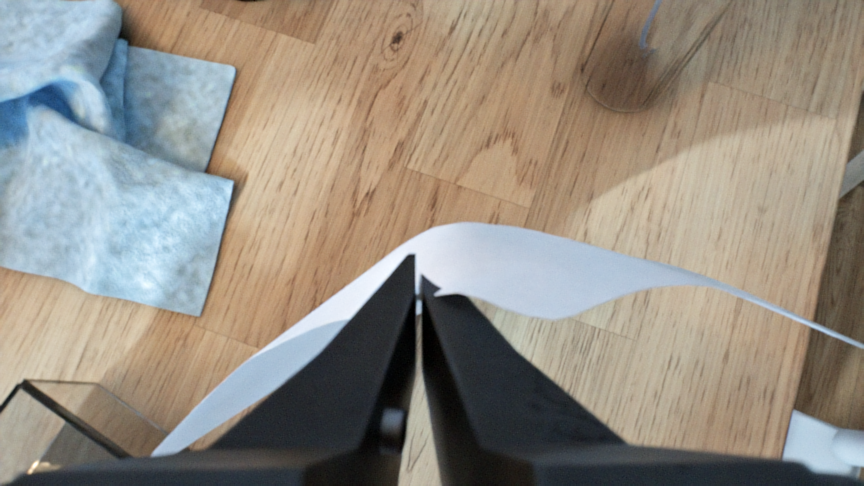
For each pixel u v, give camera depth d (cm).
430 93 46.2
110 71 45.3
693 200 44.3
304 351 26.7
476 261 11.4
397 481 10.6
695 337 42.2
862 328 116.0
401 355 9.9
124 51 46.4
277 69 46.7
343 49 47.0
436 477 40.3
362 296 14.4
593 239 43.7
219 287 43.1
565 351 42.0
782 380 41.6
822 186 44.5
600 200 44.4
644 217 44.1
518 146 45.3
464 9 47.7
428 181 44.7
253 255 43.5
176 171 42.6
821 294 117.4
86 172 41.8
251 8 47.8
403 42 47.1
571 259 11.9
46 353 42.1
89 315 42.7
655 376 41.7
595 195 44.4
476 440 7.4
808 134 45.4
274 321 42.5
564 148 45.2
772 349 42.0
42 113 42.7
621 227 43.9
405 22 47.5
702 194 44.4
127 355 42.1
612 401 41.3
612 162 45.0
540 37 47.2
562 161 45.0
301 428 7.5
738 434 40.8
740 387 41.5
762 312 42.6
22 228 42.9
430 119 45.8
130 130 45.3
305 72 46.6
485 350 9.1
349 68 46.7
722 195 44.4
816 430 68.3
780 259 43.4
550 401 8.0
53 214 42.6
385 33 47.3
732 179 44.7
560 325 42.4
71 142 41.4
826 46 47.0
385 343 9.3
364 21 47.5
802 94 46.1
